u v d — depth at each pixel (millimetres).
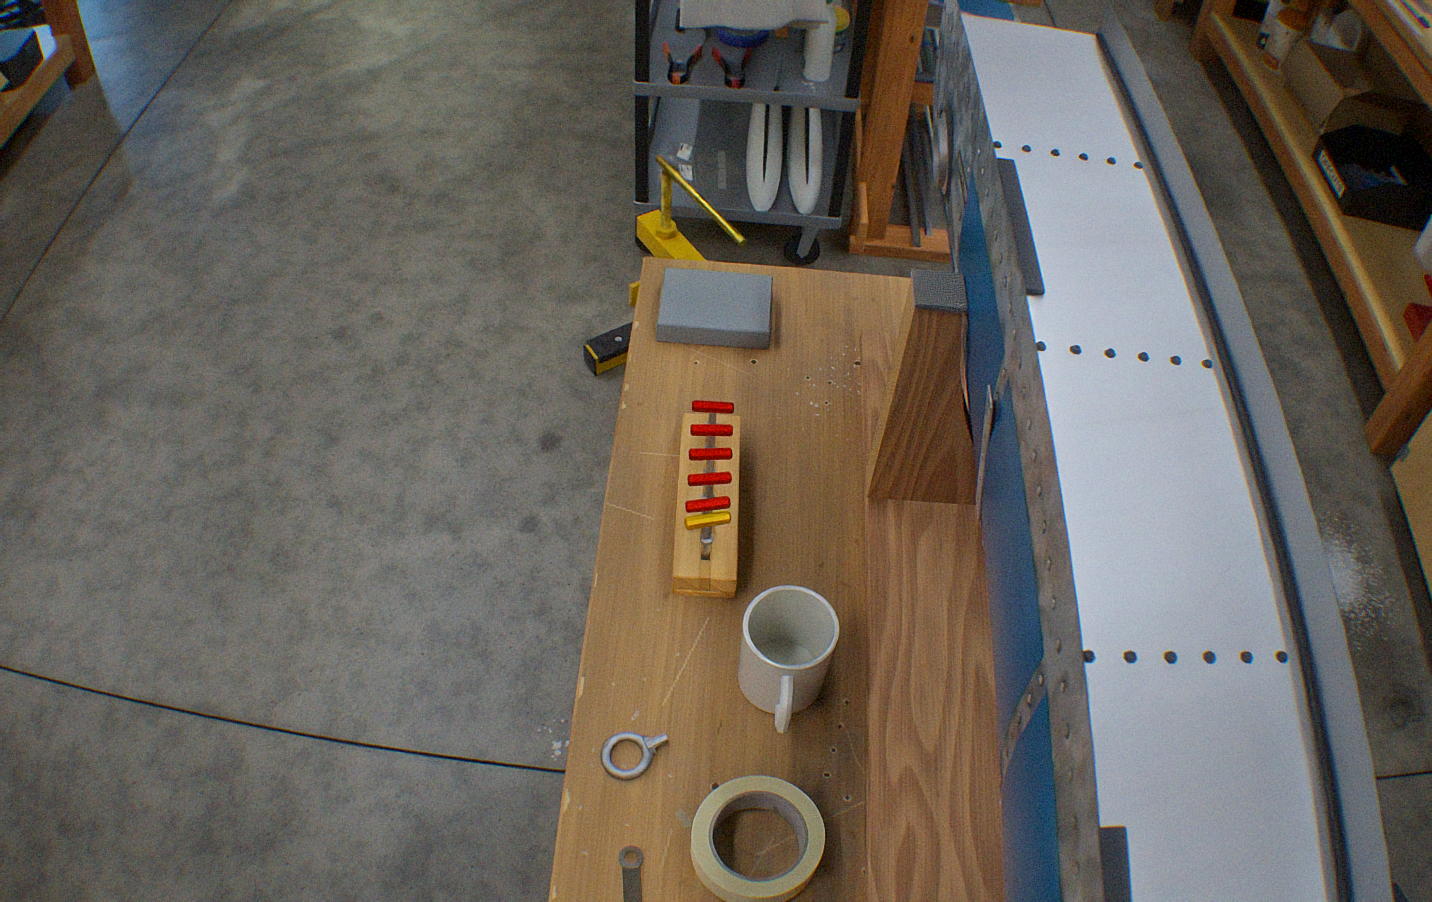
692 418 1123
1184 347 716
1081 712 499
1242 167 3063
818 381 1213
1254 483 639
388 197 2737
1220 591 586
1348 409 2407
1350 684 501
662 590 1031
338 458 2180
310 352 2370
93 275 2525
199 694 1806
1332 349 2547
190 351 2359
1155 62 3450
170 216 2682
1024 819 580
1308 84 2812
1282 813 492
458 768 1763
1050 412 670
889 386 993
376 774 1742
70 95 3122
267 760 1737
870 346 1226
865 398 1175
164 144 2907
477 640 1929
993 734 924
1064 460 645
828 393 1202
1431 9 2115
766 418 1175
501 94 3064
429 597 1981
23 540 1984
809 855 828
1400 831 1679
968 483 1061
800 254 2575
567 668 1904
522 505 2129
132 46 3322
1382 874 429
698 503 1003
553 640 1939
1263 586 588
